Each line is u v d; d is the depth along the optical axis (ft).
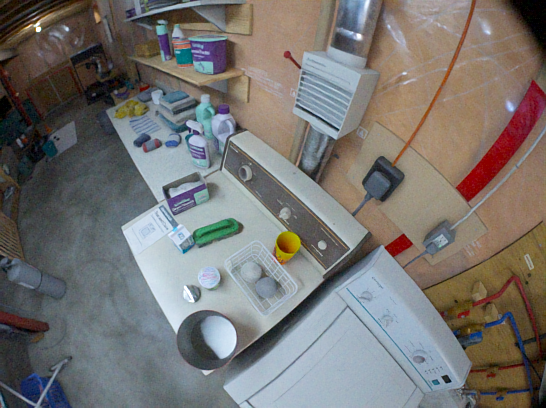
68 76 11.874
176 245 2.307
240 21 1.843
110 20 5.544
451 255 1.403
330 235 1.976
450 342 1.147
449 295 1.457
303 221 2.209
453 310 1.242
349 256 1.849
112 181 7.161
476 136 0.740
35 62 8.487
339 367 1.669
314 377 1.642
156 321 4.629
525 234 0.472
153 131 4.108
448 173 1.135
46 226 6.122
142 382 3.776
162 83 5.141
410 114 1.195
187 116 3.852
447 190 1.161
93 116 10.536
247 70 2.526
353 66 1.135
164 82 5.135
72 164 7.970
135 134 4.135
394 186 1.568
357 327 1.885
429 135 1.141
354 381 1.559
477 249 1.038
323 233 2.041
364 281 1.790
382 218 2.087
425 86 0.920
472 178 0.906
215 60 2.239
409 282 1.572
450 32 0.421
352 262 2.954
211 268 2.113
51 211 6.502
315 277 2.236
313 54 1.217
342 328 1.898
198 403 3.583
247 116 3.188
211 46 2.034
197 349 1.843
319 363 1.717
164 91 5.319
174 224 2.622
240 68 2.577
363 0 0.646
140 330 4.484
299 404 1.497
